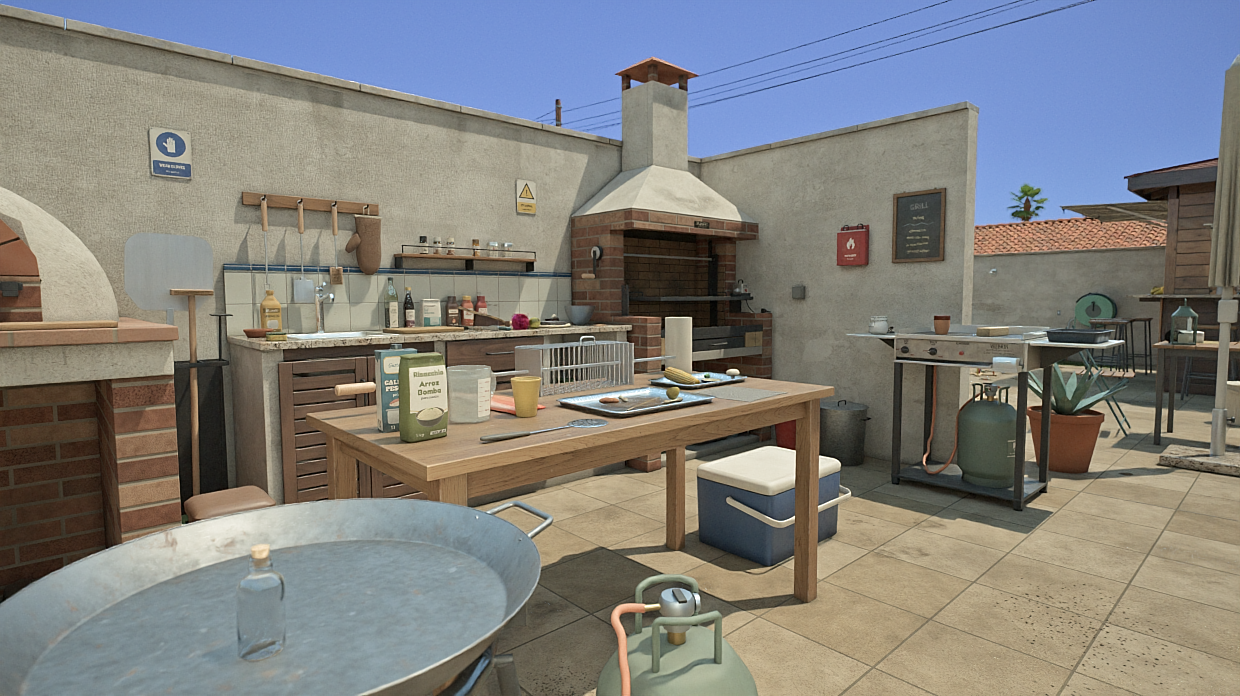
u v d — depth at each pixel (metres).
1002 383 7.703
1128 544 2.730
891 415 4.113
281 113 3.091
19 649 0.567
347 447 1.687
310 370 2.657
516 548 0.779
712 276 4.907
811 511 2.203
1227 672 1.804
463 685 0.611
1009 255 10.797
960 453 3.459
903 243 3.991
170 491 1.838
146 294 2.619
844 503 3.286
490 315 3.625
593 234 4.134
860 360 4.250
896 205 4.002
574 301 4.318
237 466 2.995
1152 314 9.445
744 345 4.477
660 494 3.449
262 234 3.061
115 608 0.675
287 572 0.770
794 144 4.534
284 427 2.600
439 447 1.341
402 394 1.383
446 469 1.223
